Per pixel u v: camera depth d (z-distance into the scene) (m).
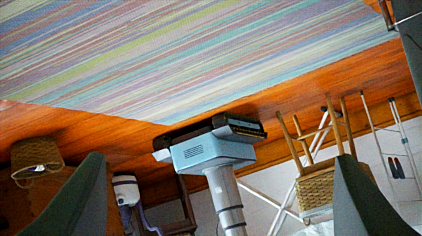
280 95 4.679
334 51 4.072
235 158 4.834
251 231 5.988
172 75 3.743
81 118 4.050
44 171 4.341
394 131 5.419
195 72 3.793
